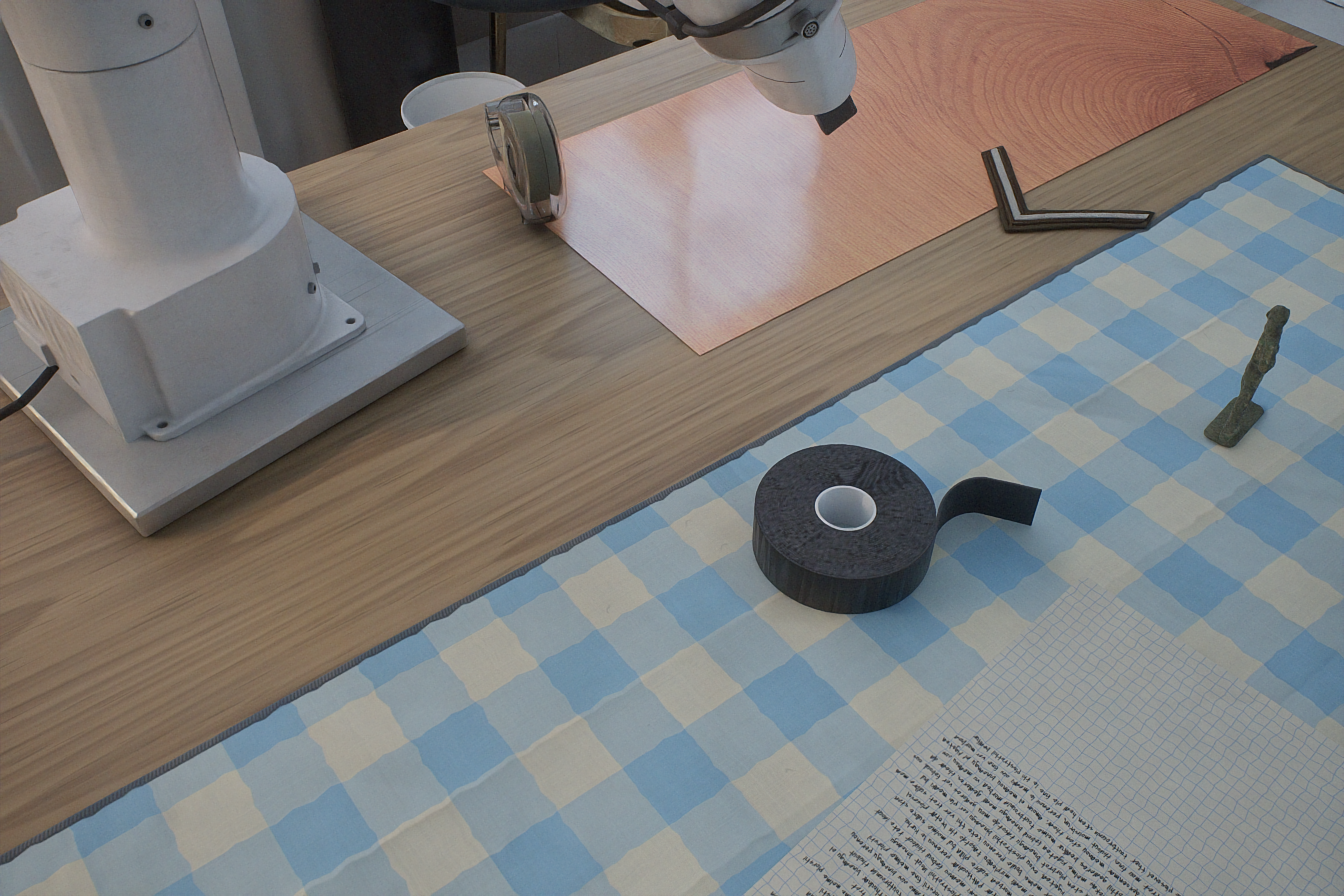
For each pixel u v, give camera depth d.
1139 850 0.474
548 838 0.480
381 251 0.758
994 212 0.785
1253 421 0.642
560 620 0.556
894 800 0.490
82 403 0.637
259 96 2.043
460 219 0.782
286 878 0.469
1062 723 0.515
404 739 0.512
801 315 0.712
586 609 0.560
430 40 1.920
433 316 0.686
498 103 0.792
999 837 0.479
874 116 0.868
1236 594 0.564
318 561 0.582
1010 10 0.984
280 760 0.506
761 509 0.569
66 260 0.600
